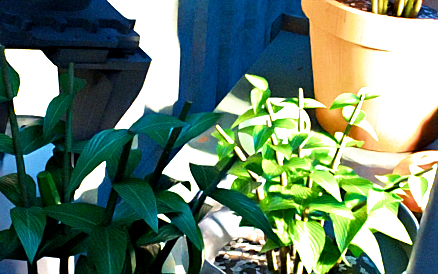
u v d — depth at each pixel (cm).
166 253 53.6
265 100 76.0
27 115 65.2
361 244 73.6
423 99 107.3
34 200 51.5
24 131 51.6
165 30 118.4
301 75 124.2
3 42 58.1
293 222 73.9
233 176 82.8
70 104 51.1
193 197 79.4
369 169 108.4
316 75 111.7
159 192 48.3
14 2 59.6
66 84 52.8
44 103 94.3
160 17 116.9
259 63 126.0
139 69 62.8
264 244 75.7
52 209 50.8
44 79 93.2
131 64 62.3
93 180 108.0
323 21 105.2
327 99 110.9
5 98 49.6
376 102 107.3
